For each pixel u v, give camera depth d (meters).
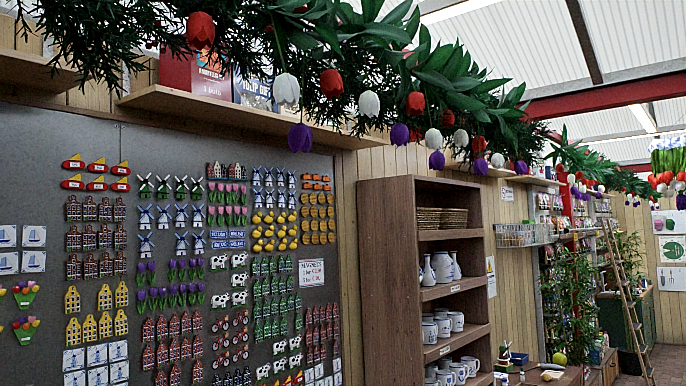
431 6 1.646
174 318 1.446
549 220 4.407
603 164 3.376
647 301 6.707
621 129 4.459
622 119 4.340
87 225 1.267
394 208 2.147
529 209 4.422
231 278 1.631
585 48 1.870
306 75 1.044
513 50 2.018
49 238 1.200
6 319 1.114
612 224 7.090
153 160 1.444
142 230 1.398
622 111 4.253
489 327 2.633
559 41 1.923
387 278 2.154
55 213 1.216
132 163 1.391
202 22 0.684
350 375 2.140
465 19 1.936
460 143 1.361
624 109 4.226
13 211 1.143
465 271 2.752
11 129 1.154
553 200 4.829
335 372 2.034
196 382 1.488
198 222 1.542
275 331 1.768
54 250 1.207
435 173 2.978
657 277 7.381
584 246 5.599
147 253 1.395
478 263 2.708
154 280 1.408
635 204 4.985
